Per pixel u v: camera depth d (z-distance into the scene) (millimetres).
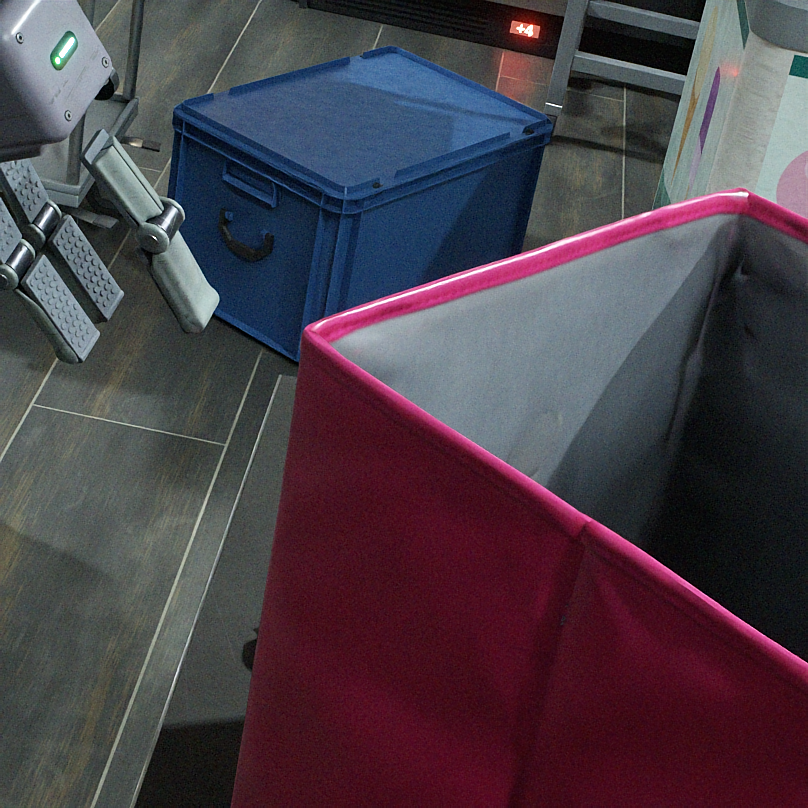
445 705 653
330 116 3154
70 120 718
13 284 794
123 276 3223
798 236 817
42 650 2348
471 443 605
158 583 2507
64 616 2413
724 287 851
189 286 785
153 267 777
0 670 2302
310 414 658
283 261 3023
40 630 2381
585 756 612
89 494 2654
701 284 843
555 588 597
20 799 2122
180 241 775
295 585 693
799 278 820
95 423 2813
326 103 3200
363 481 647
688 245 818
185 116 3045
